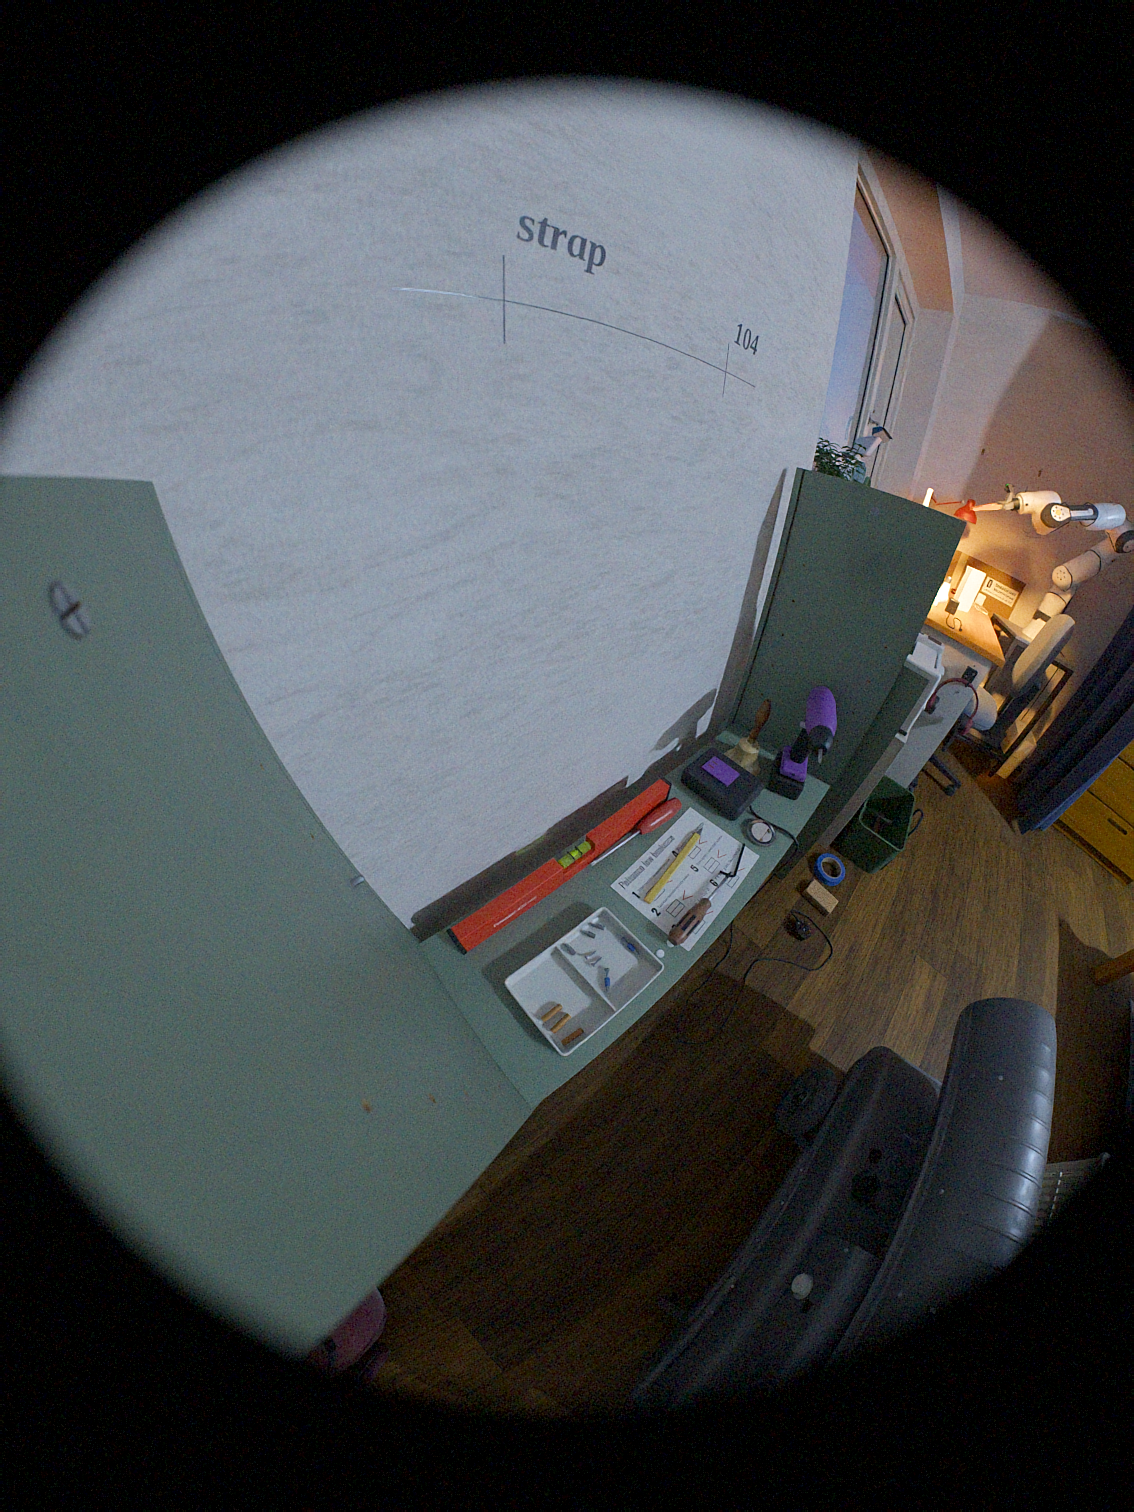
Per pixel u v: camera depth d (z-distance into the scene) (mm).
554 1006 409
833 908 950
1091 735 813
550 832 611
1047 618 952
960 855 1068
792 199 164
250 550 167
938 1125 291
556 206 120
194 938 56
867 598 484
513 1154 550
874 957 844
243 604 180
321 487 175
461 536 261
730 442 376
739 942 926
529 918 499
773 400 374
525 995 418
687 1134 579
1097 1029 455
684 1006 807
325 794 299
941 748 1553
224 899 78
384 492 204
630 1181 509
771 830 604
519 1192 489
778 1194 379
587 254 156
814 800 659
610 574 387
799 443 470
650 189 128
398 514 219
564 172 102
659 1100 642
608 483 314
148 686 76
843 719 610
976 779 1380
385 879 409
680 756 814
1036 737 1337
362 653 261
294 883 144
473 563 281
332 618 230
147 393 79
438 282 130
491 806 472
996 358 702
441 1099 134
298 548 187
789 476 505
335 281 101
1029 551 1052
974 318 658
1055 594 901
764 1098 620
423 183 80
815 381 400
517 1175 516
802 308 289
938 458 1211
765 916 978
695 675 653
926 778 1386
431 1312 274
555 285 165
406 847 406
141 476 100
